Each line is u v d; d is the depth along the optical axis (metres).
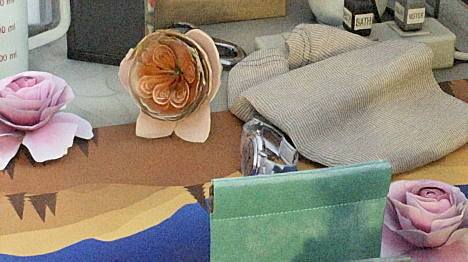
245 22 1.107
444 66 1.010
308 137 0.835
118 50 0.989
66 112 0.909
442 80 0.990
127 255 0.713
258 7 1.110
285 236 0.624
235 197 0.605
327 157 0.815
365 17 0.972
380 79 0.870
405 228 0.694
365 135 0.847
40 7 1.120
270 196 0.612
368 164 0.629
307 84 0.882
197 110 0.862
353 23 0.973
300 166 0.829
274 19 1.117
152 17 0.971
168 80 0.876
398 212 0.691
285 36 0.979
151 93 0.859
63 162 0.824
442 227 0.684
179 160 0.832
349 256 0.642
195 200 0.779
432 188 0.714
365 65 0.897
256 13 1.111
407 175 0.821
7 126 0.840
